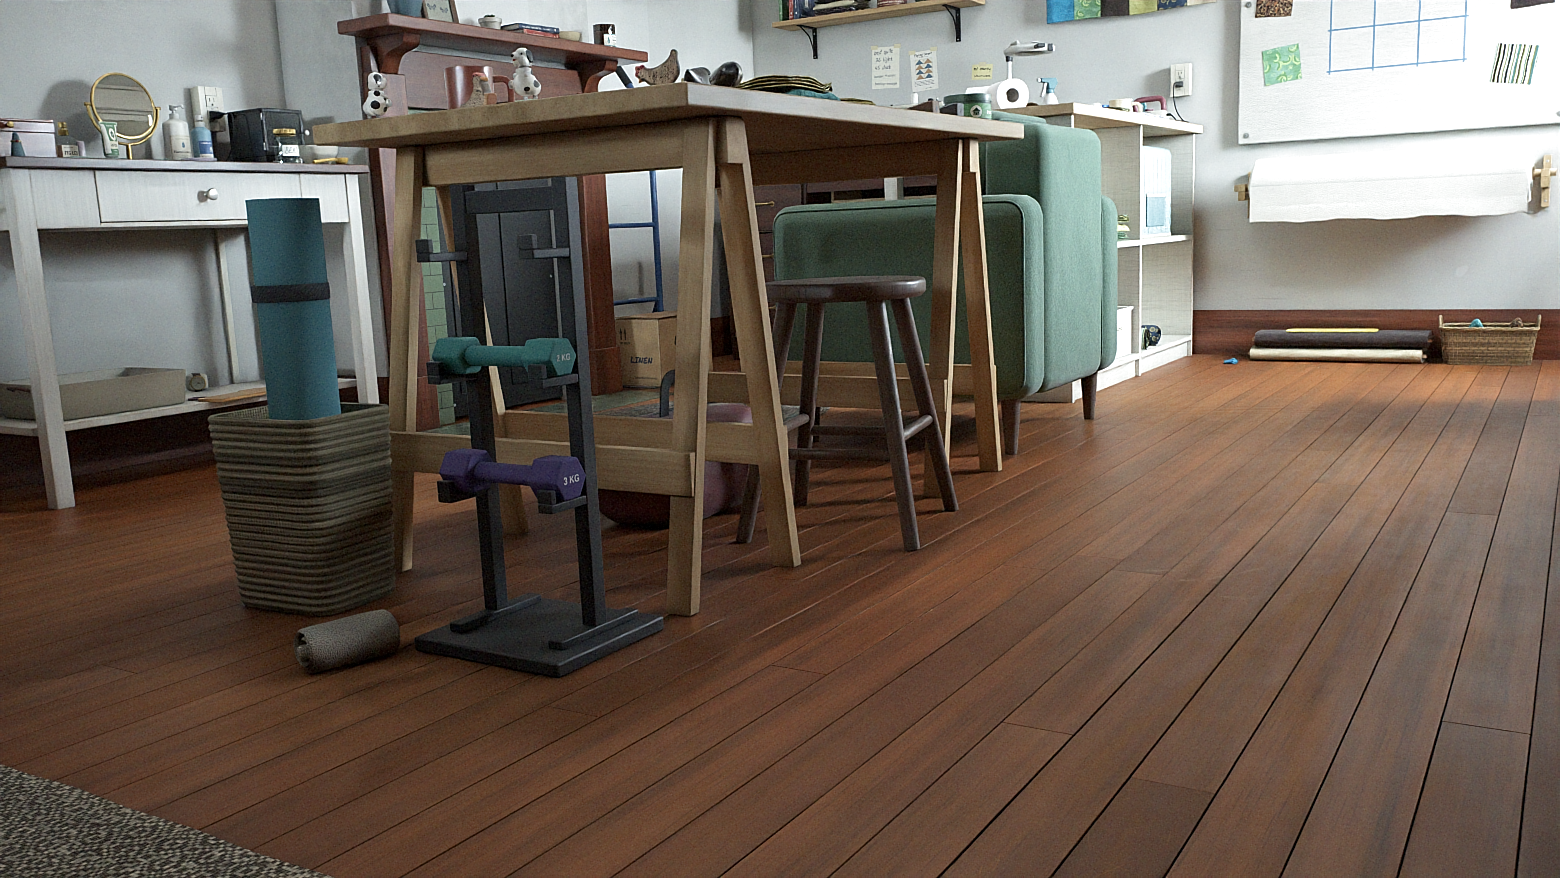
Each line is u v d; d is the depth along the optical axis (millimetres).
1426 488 2460
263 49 3650
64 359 3218
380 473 1965
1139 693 1471
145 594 2081
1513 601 1749
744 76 5718
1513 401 3466
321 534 1878
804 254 3134
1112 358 3410
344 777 1331
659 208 5247
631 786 1280
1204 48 4747
